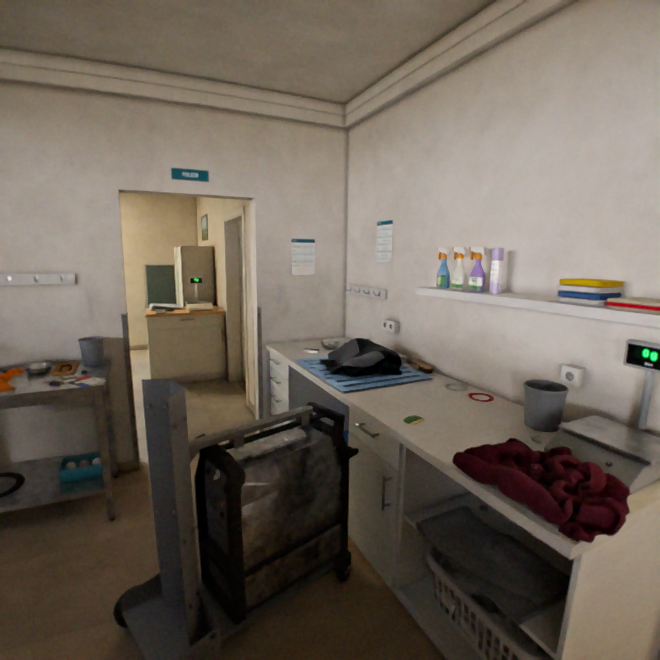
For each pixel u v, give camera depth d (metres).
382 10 1.928
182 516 1.395
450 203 2.298
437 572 1.593
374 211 3.030
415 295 2.652
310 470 1.748
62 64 2.347
